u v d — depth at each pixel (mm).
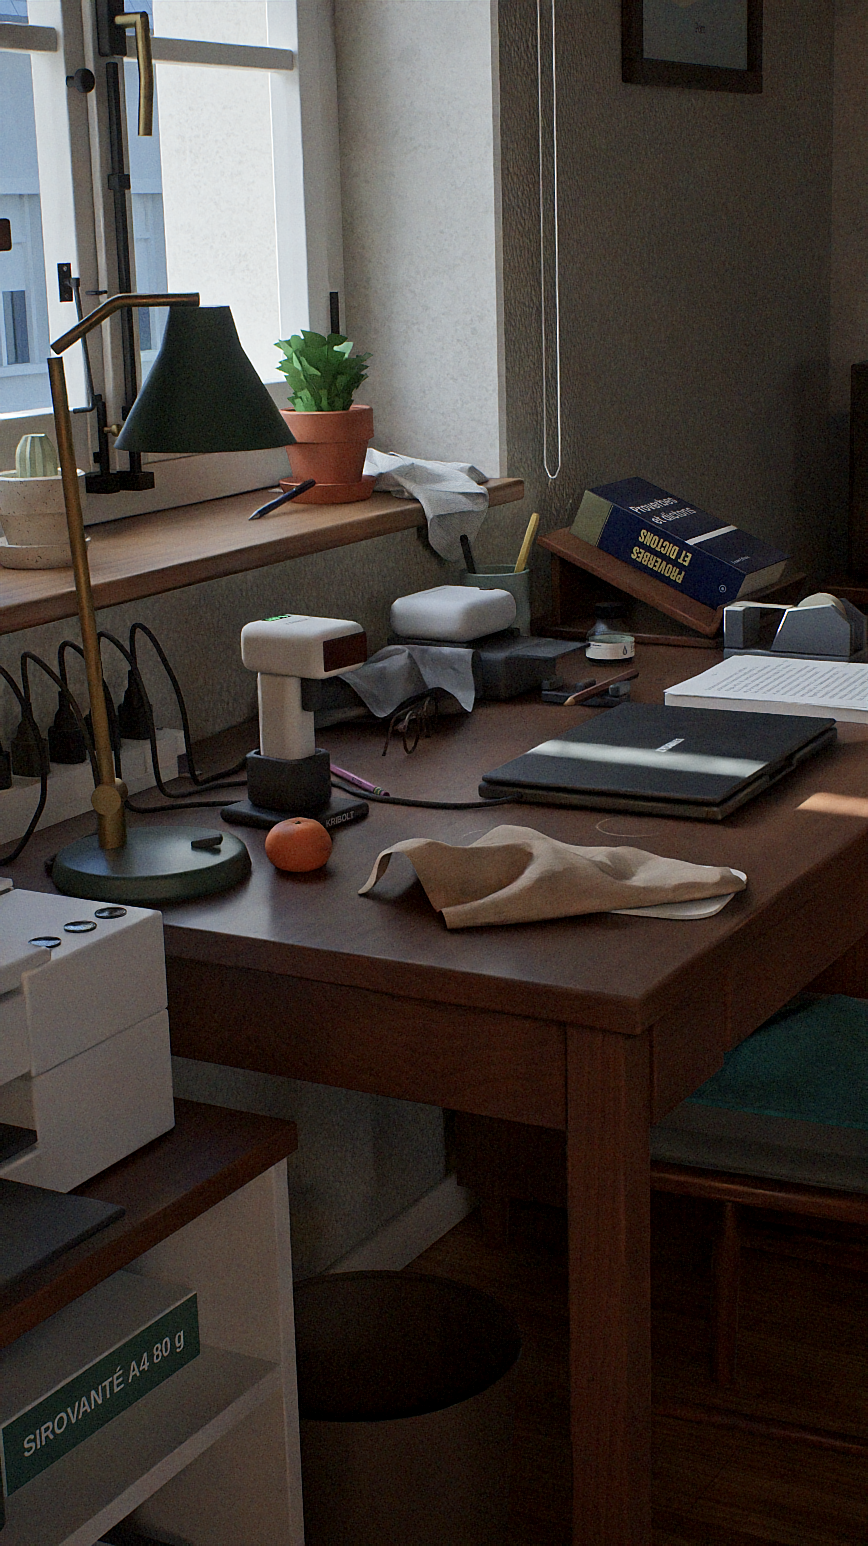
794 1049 2044
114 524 2408
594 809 1888
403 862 1748
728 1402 2362
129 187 2329
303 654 1800
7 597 1945
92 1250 1367
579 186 2846
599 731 2074
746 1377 2412
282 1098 2426
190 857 1695
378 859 1692
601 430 2972
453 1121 2786
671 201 3100
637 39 2905
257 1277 1578
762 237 3408
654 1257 2696
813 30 3513
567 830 1825
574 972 1481
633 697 2323
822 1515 2153
